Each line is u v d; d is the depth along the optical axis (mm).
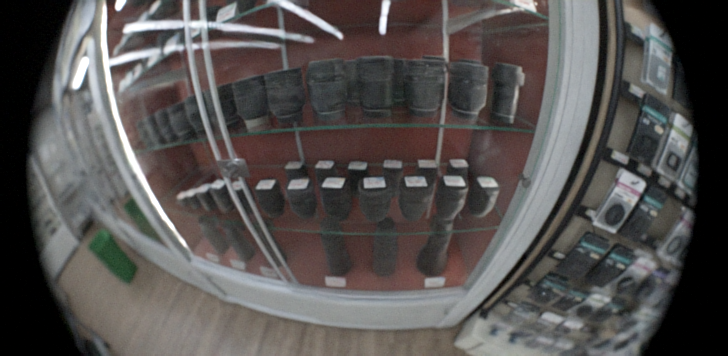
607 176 218
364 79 338
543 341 336
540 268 415
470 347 624
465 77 312
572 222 314
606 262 176
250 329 841
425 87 330
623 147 169
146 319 612
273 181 536
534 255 427
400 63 409
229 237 702
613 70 139
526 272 428
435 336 810
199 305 897
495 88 338
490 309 582
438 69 313
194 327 740
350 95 458
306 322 932
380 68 320
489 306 591
